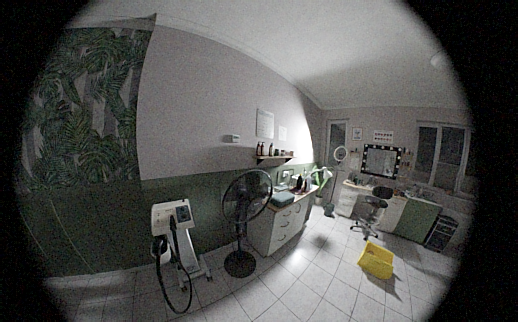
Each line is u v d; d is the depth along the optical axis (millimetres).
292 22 494
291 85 1498
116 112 509
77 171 373
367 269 705
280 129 1512
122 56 377
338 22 352
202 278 873
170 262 969
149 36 427
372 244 846
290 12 401
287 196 1106
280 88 1364
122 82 464
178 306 537
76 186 370
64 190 293
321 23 423
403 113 909
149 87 567
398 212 972
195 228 1049
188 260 801
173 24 438
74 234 334
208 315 521
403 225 878
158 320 366
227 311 577
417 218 683
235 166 1199
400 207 948
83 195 418
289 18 460
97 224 496
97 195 505
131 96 548
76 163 361
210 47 716
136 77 519
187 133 846
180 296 632
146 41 435
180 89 713
